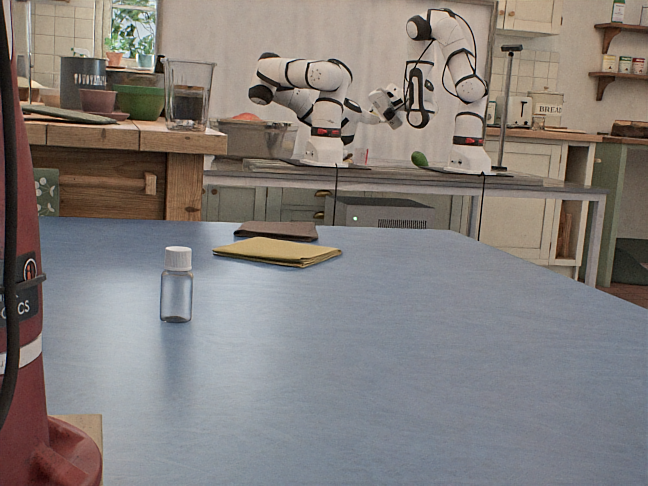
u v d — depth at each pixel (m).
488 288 1.265
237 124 3.699
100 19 4.960
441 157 4.711
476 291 1.237
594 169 5.398
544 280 1.360
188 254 0.943
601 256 5.297
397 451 0.639
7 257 0.457
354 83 4.510
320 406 0.722
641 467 0.642
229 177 3.172
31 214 0.501
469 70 3.421
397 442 0.656
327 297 1.130
